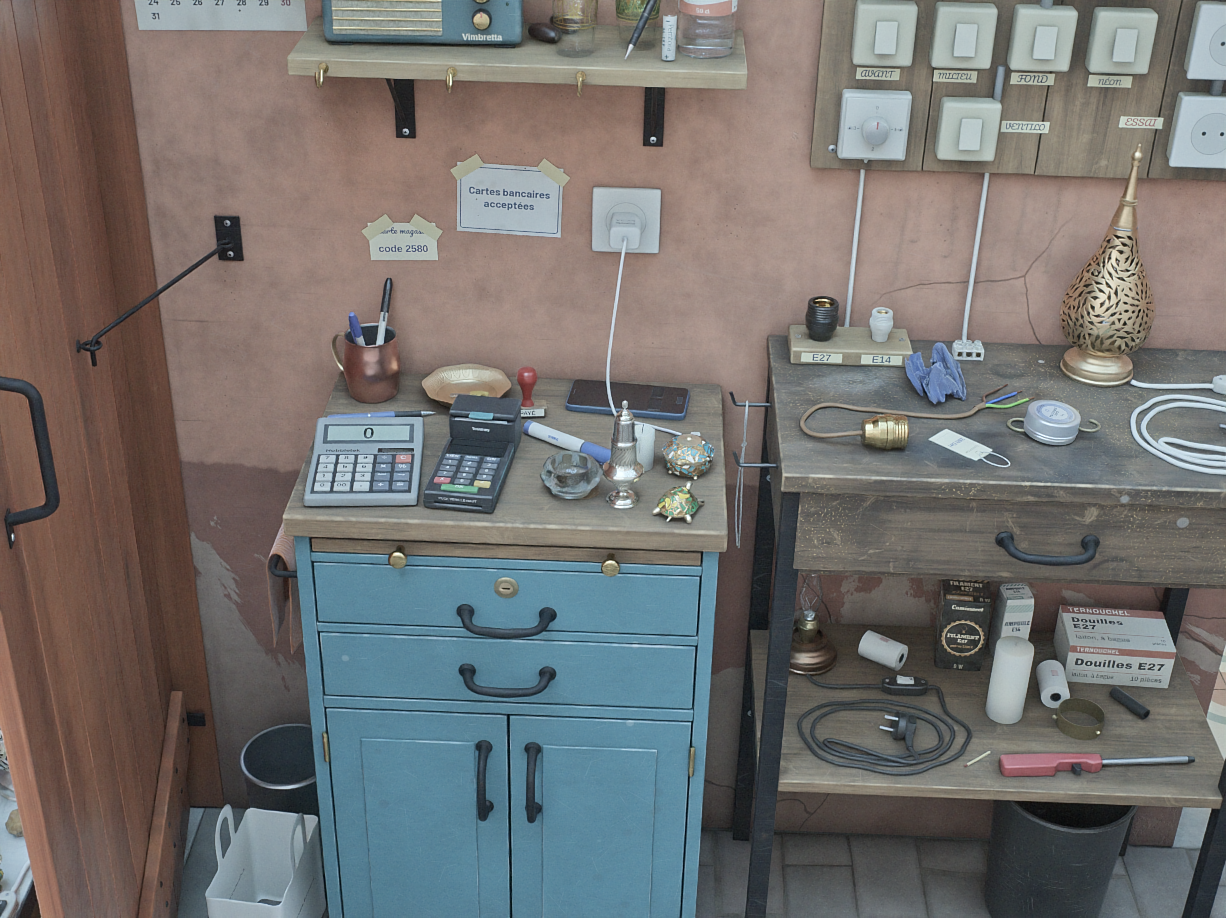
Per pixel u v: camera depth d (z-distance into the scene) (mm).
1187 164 1918
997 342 2099
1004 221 2015
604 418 2042
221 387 2170
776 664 1941
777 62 1925
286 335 2128
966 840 2529
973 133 1906
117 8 1914
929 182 1993
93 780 1765
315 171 2013
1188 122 1893
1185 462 1839
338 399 2070
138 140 2000
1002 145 1949
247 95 1967
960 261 2044
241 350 2141
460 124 1976
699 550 1835
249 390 2171
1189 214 2003
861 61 1873
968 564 1858
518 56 1793
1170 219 2007
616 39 1859
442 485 1842
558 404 2071
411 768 2022
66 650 1661
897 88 1918
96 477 1876
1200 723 2150
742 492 2226
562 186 2010
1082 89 1911
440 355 2135
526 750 2000
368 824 2072
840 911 2389
